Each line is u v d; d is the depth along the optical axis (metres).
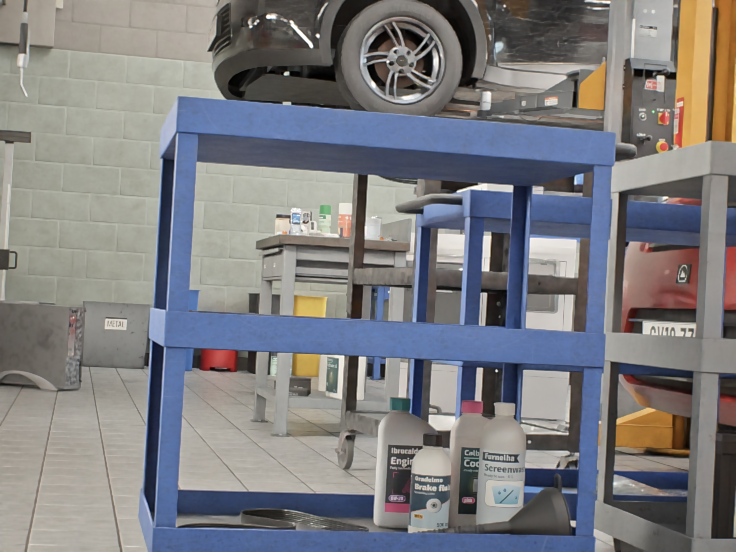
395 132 2.235
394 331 2.231
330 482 4.320
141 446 5.074
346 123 2.219
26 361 7.869
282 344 2.194
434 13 7.431
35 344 7.845
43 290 10.934
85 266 11.004
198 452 4.977
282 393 5.761
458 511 2.577
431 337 2.244
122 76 11.079
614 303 2.749
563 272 7.502
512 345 2.272
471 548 2.254
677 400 4.541
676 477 3.389
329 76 8.246
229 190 11.245
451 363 2.887
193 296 10.656
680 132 6.129
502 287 4.138
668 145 6.775
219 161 2.580
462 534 2.251
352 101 7.398
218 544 2.169
